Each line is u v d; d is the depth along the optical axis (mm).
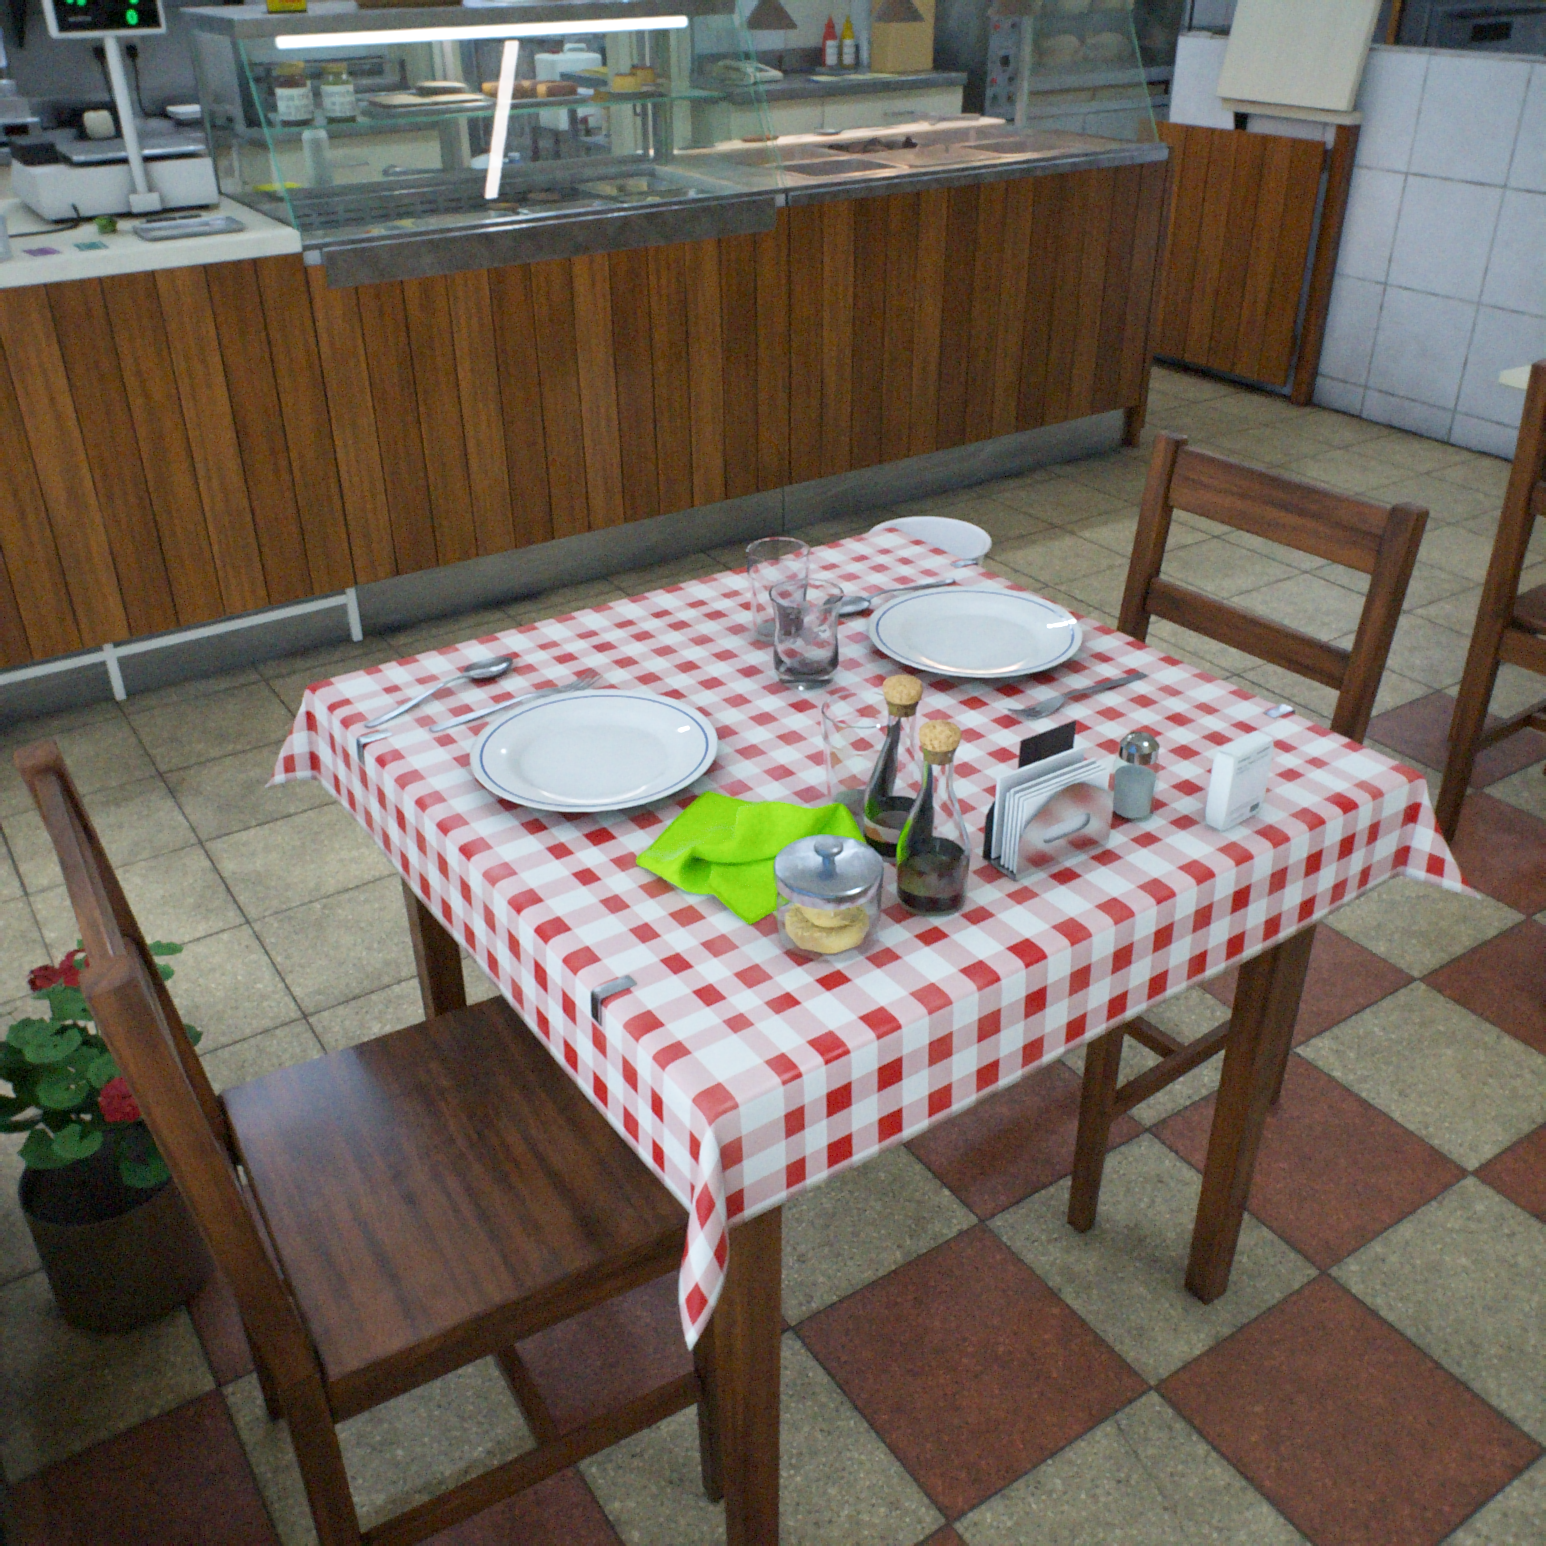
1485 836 2704
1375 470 4456
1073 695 1572
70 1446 1651
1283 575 3765
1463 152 4363
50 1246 1719
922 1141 2049
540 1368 1734
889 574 1862
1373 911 2507
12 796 2876
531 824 1360
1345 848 1394
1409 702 3163
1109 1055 1749
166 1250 1769
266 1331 1153
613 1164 1401
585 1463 1628
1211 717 1527
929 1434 1655
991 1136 2056
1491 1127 2062
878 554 1920
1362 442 4693
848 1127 1123
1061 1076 2160
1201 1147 2034
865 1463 1625
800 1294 1824
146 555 3109
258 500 3191
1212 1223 1742
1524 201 4254
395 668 1643
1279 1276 1841
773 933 1212
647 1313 1801
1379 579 1733
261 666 3363
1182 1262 1862
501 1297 1268
